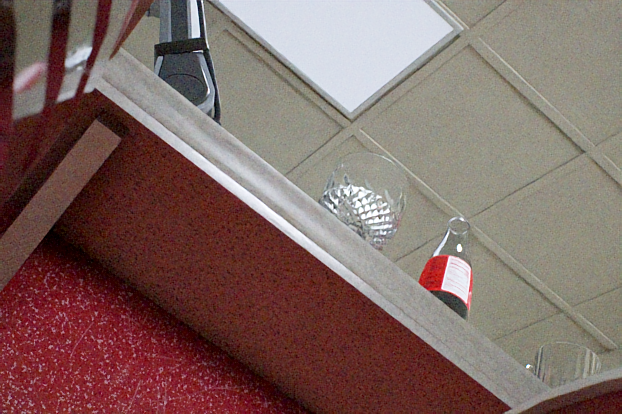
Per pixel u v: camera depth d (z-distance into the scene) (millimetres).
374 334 694
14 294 682
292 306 701
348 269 655
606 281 3286
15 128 159
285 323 721
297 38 2896
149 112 601
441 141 3042
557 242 3219
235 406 762
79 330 703
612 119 2763
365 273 662
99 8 181
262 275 683
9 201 715
